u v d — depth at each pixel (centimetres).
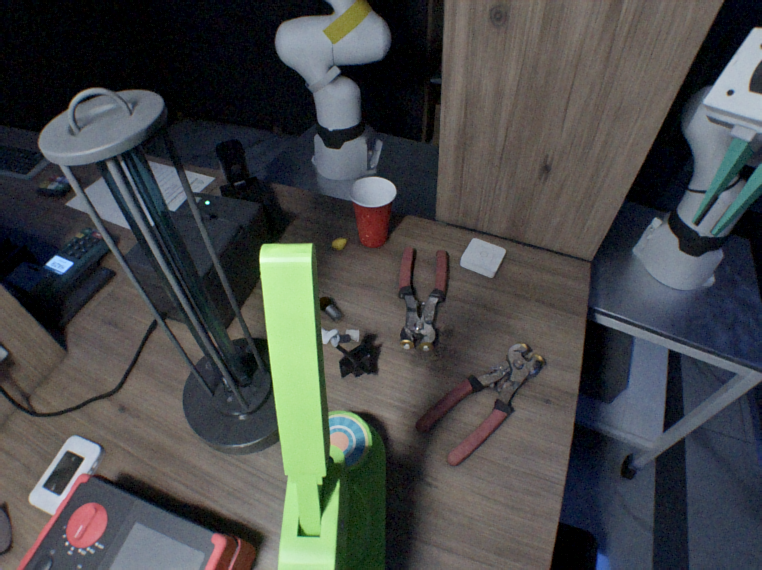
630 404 107.1
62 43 185.8
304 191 88.9
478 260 71.7
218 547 37.3
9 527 45.4
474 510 46.8
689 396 129.4
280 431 26.4
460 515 46.6
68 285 69.2
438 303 67.8
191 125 266.0
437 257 72.1
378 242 75.6
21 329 54.6
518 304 67.0
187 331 65.6
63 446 51.5
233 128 259.5
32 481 49.6
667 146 176.3
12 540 44.8
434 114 216.9
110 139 24.0
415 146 119.6
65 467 49.3
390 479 49.8
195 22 211.4
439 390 57.6
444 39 52.0
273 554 44.3
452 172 70.0
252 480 50.1
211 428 51.3
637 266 86.1
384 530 44.9
